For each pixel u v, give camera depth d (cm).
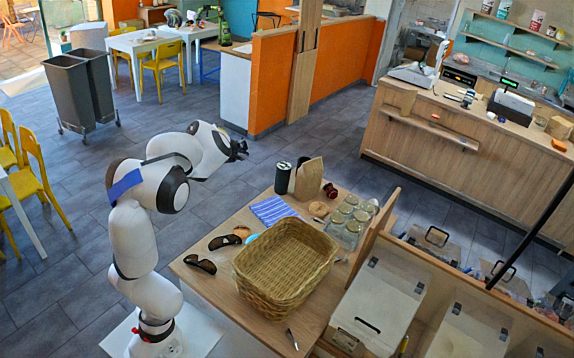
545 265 248.4
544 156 232.4
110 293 196.7
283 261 117.5
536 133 245.4
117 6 511.9
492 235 274.1
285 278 111.7
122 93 429.9
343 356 102.1
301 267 116.1
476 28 398.0
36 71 486.1
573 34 322.6
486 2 363.1
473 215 294.3
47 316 176.4
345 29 415.7
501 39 384.4
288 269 114.9
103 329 177.0
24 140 205.3
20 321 169.9
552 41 343.7
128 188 71.4
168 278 211.7
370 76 533.1
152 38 389.1
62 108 306.1
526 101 246.3
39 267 202.7
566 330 80.1
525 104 244.5
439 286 103.1
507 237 273.6
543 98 347.2
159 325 94.8
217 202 275.4
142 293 83.4
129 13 537.6
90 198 262.6
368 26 473.7
